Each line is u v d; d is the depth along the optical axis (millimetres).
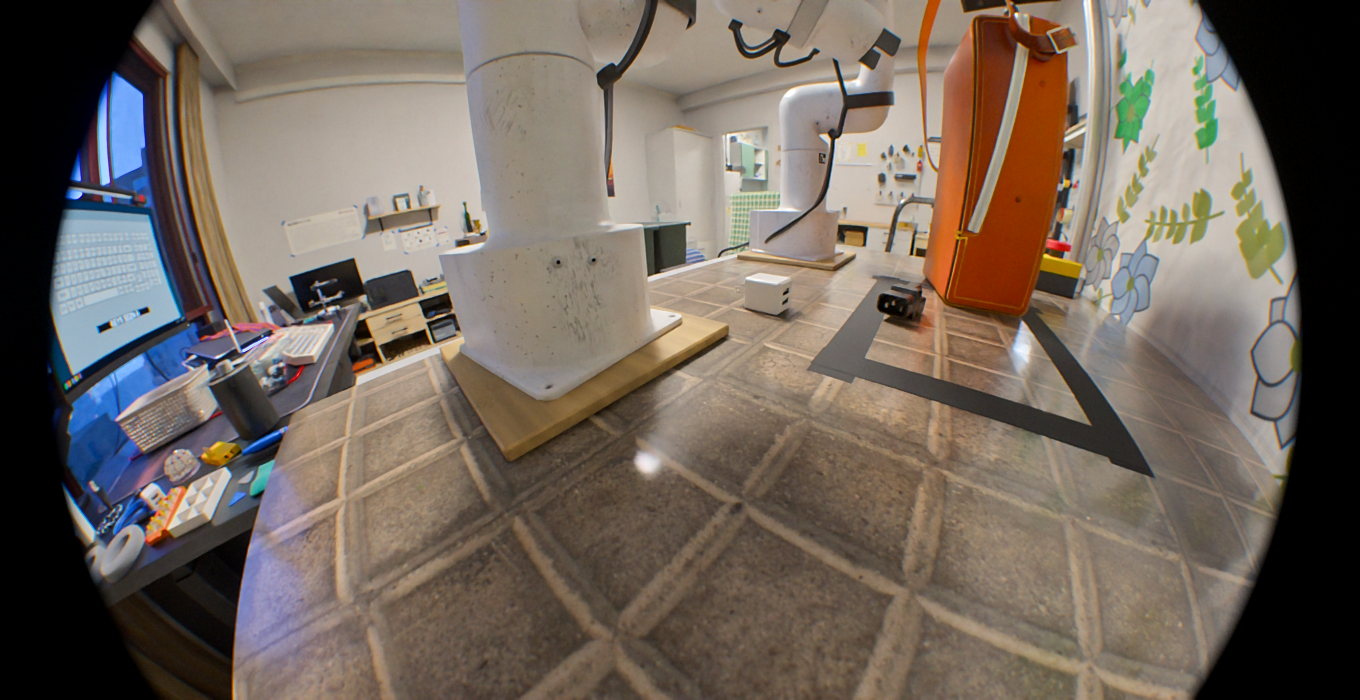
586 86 141
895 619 58
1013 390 136
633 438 134
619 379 164
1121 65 142
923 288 332
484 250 139
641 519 97
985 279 240
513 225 152
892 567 71
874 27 180
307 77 1202
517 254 138
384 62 1579
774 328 237
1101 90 198
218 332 684
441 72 1941
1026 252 207
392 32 1363
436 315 2167
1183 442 62
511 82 119
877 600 64
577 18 125
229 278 947
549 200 149
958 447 108
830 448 119
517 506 101
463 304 173
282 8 631
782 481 107
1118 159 204
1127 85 144
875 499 94
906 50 2082
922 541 76
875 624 59
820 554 80
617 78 169
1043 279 318
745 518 94
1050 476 82
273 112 1119
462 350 203
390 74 1626
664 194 3995
